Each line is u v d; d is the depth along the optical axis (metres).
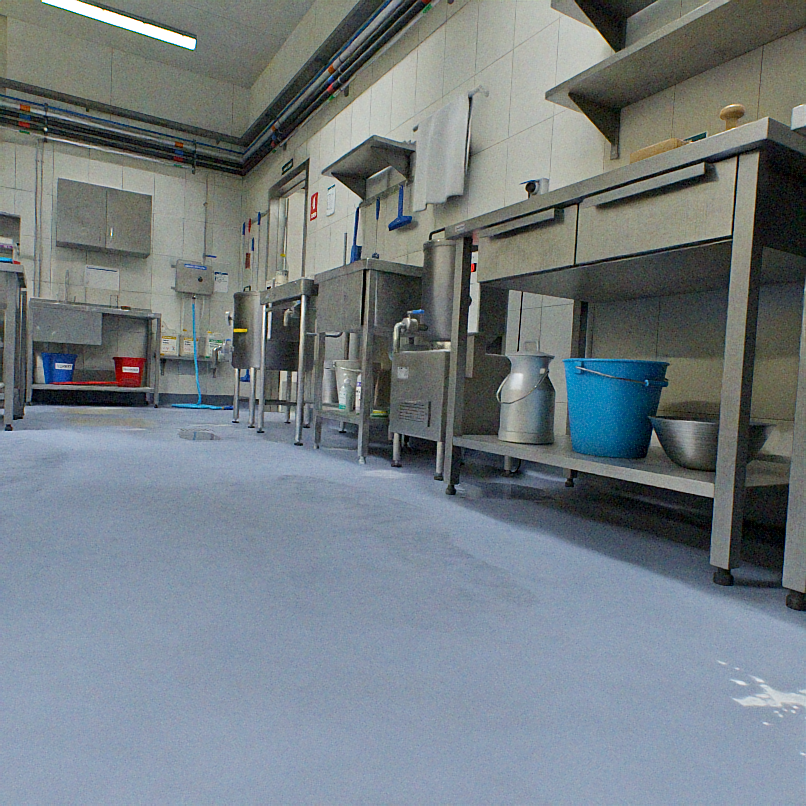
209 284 6.273
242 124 6.476
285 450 3.002
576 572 1.250
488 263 1.878
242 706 0.686
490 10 2.944
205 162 6.307
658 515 1.878
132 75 5.919
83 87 5.717
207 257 6.372
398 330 2.392
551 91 2.156
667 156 1.309
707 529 1.718
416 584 1.125
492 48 2.923
